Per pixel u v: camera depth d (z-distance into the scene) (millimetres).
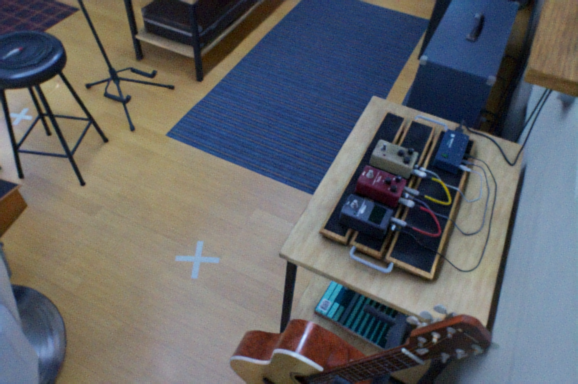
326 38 3057
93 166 2223
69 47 2853
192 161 2277
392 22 3234
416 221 1228
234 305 1791
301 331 1131
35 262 1868
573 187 972
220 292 1824
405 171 1304
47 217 2015
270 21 3171
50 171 2188
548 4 725
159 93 2607
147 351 1658
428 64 1570
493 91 2778
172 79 2696
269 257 1940
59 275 1836
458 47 1622
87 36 2941
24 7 3119
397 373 1436
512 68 2947
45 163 2220
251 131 2432
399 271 1162
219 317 1756
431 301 1112
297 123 2491
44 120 2244
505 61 2996
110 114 2471
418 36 3131
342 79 2770
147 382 1588
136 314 1746
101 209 2058
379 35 3114
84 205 2068
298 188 2192
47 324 1687
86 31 2977
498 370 968
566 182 1031
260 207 2111
